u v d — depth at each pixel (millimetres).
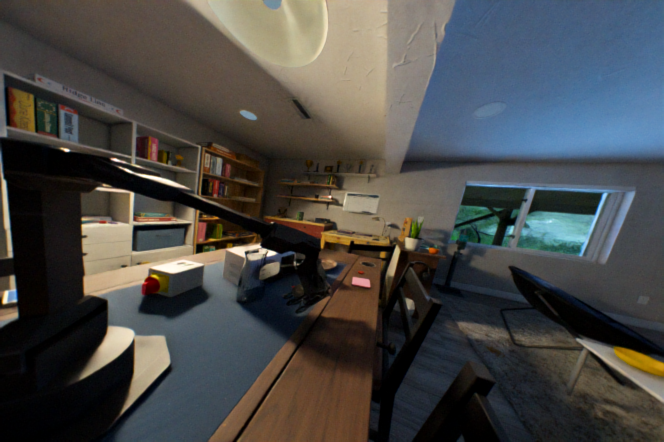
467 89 957
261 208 2994
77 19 829
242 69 1028
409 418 677
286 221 2434
